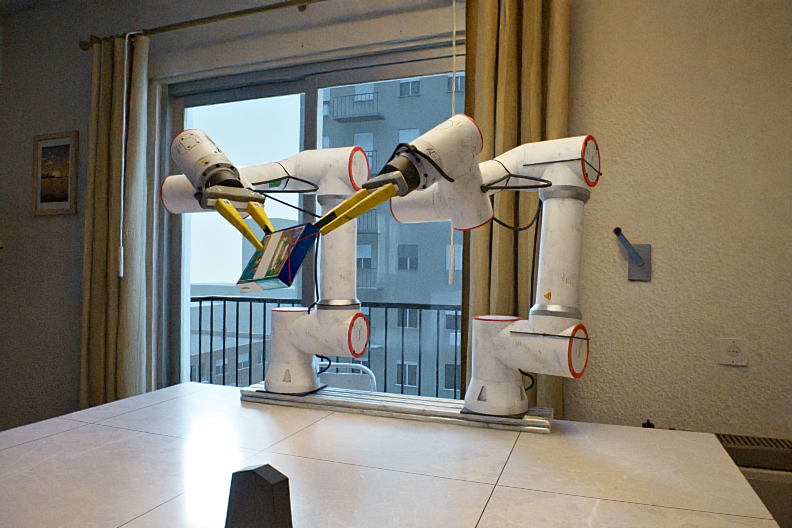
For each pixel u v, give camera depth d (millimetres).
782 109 1650
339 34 2164
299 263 741
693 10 1740
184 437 1143
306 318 1422
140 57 2313
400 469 983
